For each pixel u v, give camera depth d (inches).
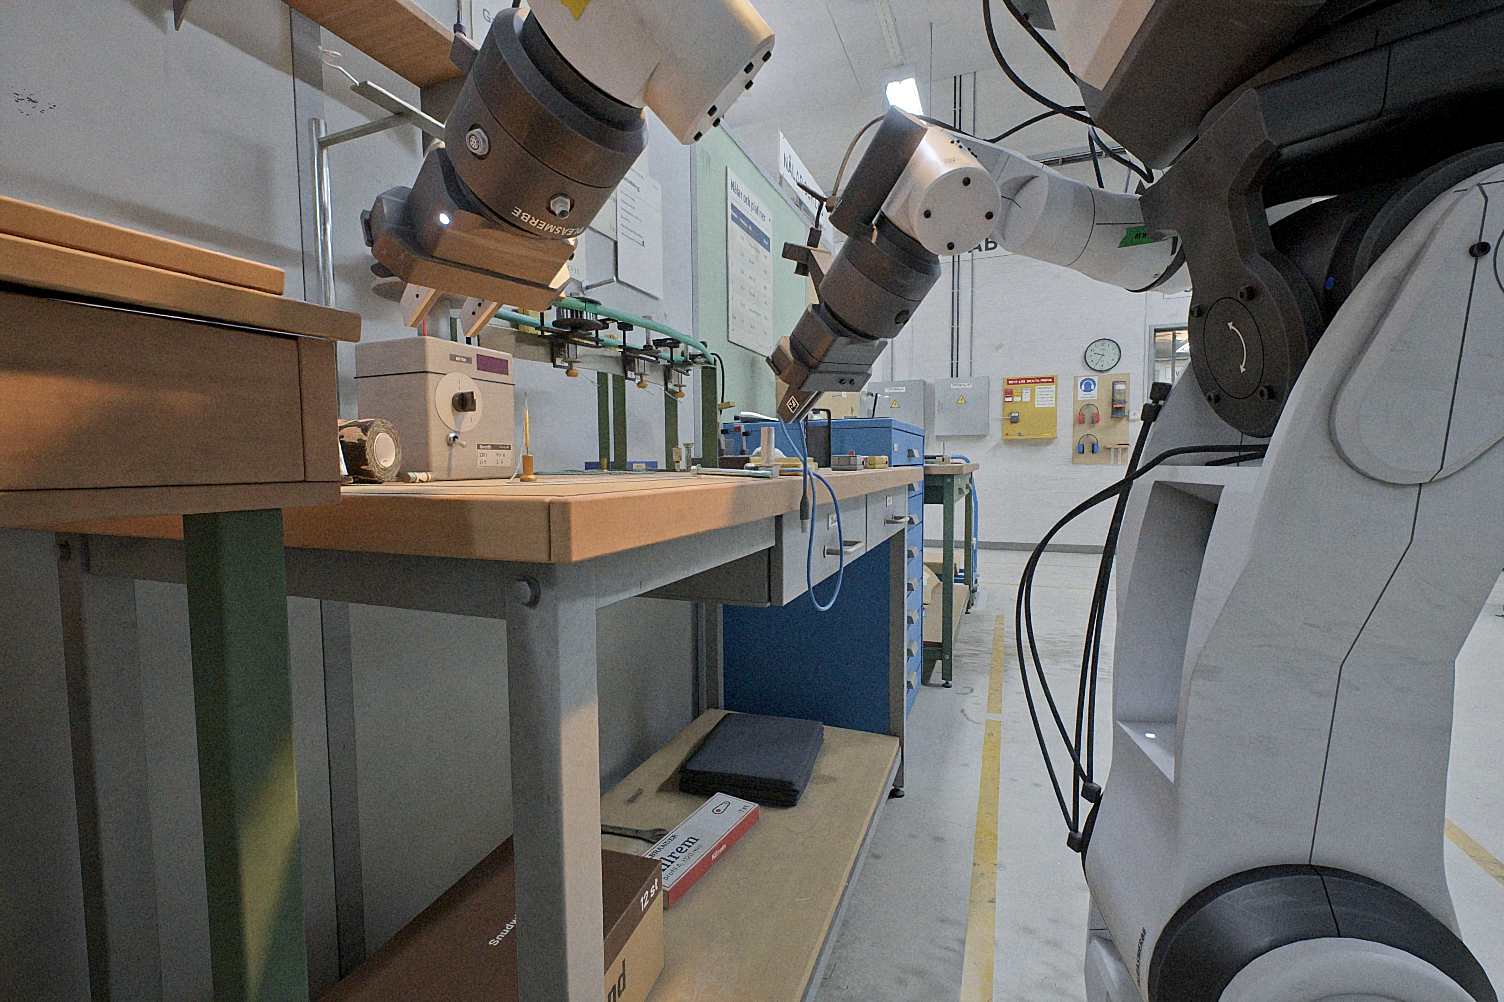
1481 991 11.09
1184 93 13.49
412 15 32.55
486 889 33.33
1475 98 13.48
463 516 14.05
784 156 103.10
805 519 25.99
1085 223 20.31
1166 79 13.41
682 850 44.76
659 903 35.39
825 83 247.77
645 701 65.00
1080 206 20.15
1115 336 229.34
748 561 30.01
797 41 222.85
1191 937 12.18
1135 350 227.26
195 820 28.96
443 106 38.26
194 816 28.92
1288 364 11.95
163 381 9.90
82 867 24.00
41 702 24.28
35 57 23.88
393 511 14.87
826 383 24.31
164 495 9.93
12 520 8.42
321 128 31.15
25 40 23.63
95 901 23.78
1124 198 20.65
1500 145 10.41
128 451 9.52
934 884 52.81
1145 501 15.77
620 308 59.81
